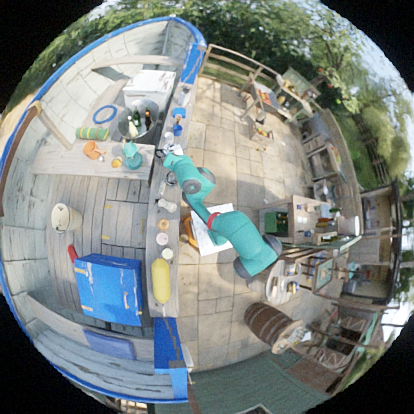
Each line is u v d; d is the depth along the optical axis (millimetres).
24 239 334
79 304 635
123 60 775
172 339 558
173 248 935
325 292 2790
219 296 1787
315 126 2754
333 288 3020
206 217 529
